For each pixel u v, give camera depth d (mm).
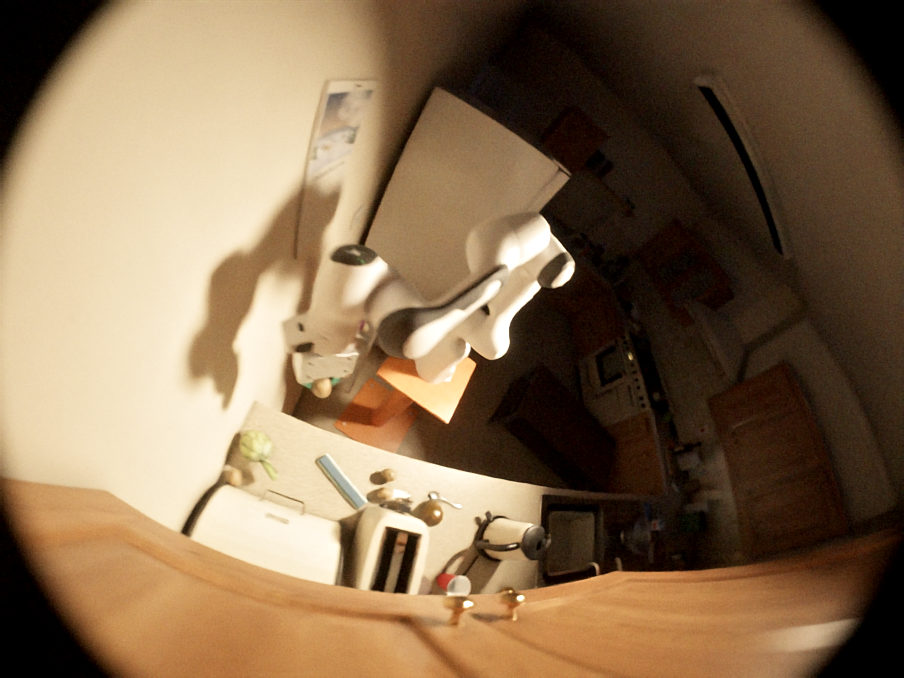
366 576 445
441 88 689
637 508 1301
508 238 461
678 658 73
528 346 3033
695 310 2102
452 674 99
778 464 1042
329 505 633
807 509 704
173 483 281
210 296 296
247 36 109
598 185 2748
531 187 944
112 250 107
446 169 931
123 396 158
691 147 1503
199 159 161
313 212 529
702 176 1804
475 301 430
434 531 742
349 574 493
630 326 2823
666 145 2028
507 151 846
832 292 712
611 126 2162
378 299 395
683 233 2623
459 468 1840
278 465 615
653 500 1429
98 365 118
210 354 348
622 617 173
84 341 98
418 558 525
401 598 231
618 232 3174
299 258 606
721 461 1638
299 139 315
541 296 3683
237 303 388
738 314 1804
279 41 144
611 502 1209
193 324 275
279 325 674
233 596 111
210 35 79
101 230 89
